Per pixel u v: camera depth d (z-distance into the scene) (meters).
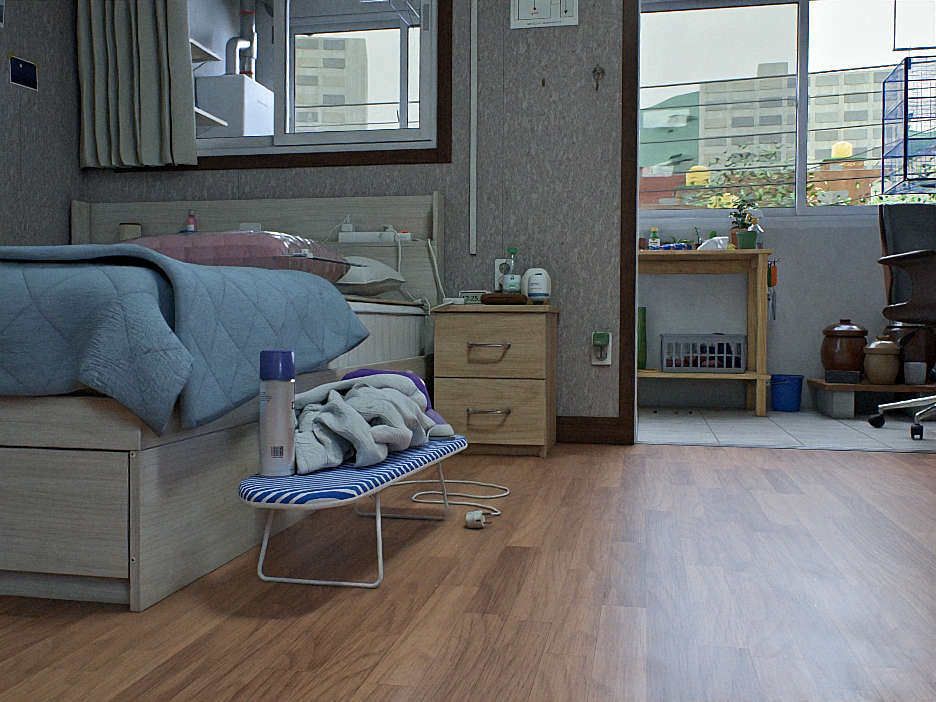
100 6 3.487
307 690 1.049
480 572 1.550
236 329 1.561
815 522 1.957
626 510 2.072
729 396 4.685
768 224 4.627
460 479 2.469
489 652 1.174
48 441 1.351
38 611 1.329
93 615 1.312
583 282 3.218
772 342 4.636
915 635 1.247
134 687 1.055
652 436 3.439
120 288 1.299
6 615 1.310
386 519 1.963
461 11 3.286
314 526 1.892
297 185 3.430
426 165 3.326
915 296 3.444
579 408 3.231
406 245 3.215
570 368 3.234
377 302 2.678
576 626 1.276
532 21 3.231
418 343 3.048
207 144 3.557
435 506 2.105
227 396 1.509
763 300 4.191
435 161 3.311
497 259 3.269
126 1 3.476
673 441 3.295
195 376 1.386
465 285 3.306
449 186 3.310
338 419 1.519
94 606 1.353
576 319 3.226
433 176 3.321
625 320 3.184
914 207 3.780
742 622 1.298
